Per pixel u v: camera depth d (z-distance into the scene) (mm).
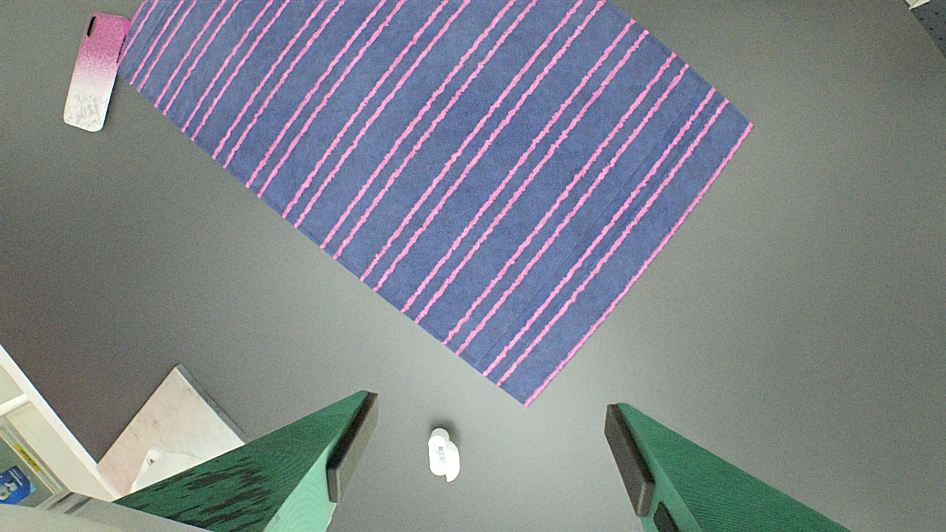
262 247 590
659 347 582
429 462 616
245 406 620
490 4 536
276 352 607
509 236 570
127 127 578
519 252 572
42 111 581
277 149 569
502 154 558
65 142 586
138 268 603
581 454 605
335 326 598
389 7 541
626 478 86
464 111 554
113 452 629
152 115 575
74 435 652
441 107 554
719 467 73
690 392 588
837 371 575
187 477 61
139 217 594
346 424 91
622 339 583
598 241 566
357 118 560
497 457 611
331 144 566
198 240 593
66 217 601
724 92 538
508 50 542
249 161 573
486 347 588
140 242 598
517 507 620
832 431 587
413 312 587
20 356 639
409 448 615
